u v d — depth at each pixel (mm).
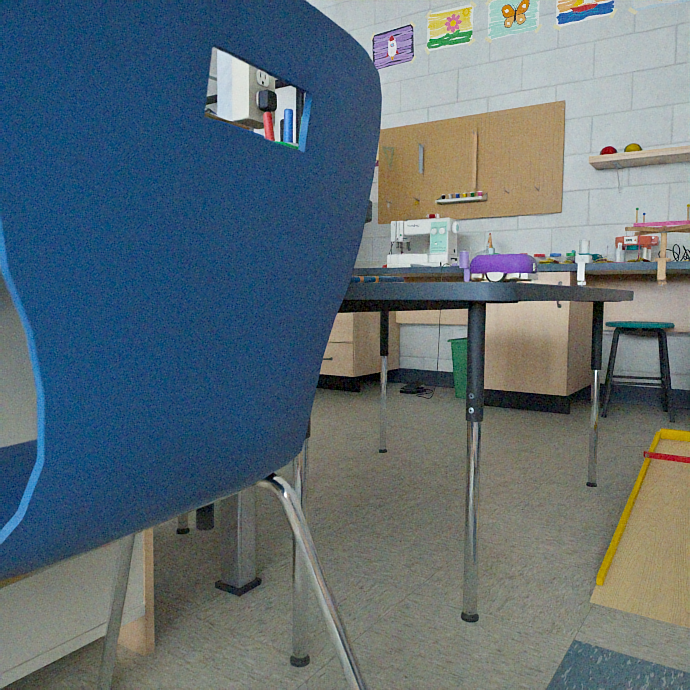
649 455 1725
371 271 3619
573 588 1263
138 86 336
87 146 319
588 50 3494
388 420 2969
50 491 354
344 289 576
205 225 398
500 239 3827
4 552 351
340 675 967
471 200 3817
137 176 347
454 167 3928
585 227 3556
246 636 1076
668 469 1700
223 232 413
